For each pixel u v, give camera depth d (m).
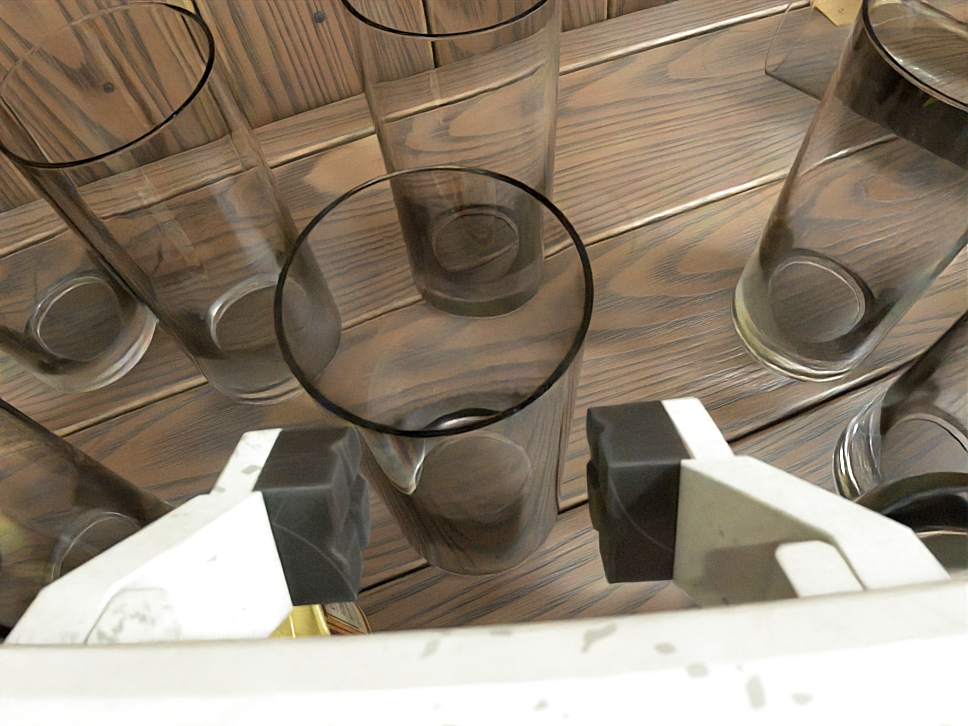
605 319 0.304
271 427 0.291
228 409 0.297
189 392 0.302
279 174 0.355
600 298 0.309
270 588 0.082
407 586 0.259
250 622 0.079
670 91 0.364
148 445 0.291
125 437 0.294
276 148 0.364
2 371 0.313
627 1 0.394
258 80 0.355
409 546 0.265
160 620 0.059
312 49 0.353
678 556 0.082
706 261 0.314
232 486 0.080
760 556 0.070
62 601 0.061
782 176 0.337
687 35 0.387
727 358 0.292
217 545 0.073
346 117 0.371
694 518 0.077
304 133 0.367
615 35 0.387
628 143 0.349
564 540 0.263
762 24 0.386
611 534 0.083
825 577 0.056
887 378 0.283
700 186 0.334
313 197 0.346
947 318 0.294
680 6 0.397
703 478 0.074
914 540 0.059
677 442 0.081
